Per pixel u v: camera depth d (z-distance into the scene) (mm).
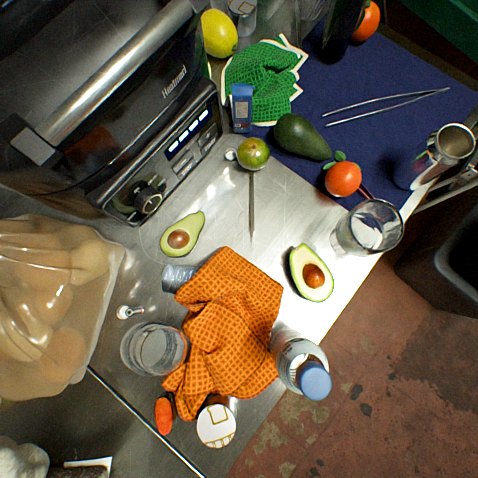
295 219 499
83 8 240
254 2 528
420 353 1263
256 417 440
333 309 468
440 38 688
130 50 218
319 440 1205
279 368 307
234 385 406
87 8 241
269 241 492
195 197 510
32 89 231
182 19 232
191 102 355
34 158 211
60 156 247
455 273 966
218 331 416
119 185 340
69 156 268
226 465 428
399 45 561
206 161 523
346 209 499
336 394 1238
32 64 232
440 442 1195
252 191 505
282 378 302
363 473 1179
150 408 445
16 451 322
